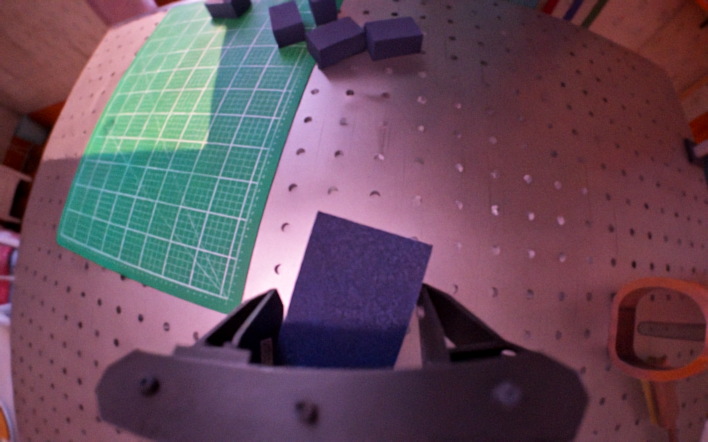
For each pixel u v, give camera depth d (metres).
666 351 0.264
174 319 0.295
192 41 0.392
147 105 0.363
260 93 0.355
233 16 0.395
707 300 0.141
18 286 0.303
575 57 0.374
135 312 0.296
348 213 0.318
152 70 0.382
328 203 0.321
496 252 0.314
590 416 0.255
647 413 0.245
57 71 0.895
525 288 0.295
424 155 0.331
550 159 0.329
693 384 0.244
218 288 0.300
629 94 0.360
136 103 0.367
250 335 0.088
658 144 0.337
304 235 0.313
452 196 0.320
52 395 0.261
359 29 0.333
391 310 0.104
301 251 0.310
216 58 0.377
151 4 0.632
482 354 0.085
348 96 0.352
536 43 0.379
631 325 0.264
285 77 0.360
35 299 0.298
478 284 0.298
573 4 0.570
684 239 0.300
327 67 0.364
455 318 0.102
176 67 0.379
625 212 0.312
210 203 0.322
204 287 0.300
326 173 0.329
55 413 0.254
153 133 0.350
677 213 0.309
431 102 0.348
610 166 0.327
